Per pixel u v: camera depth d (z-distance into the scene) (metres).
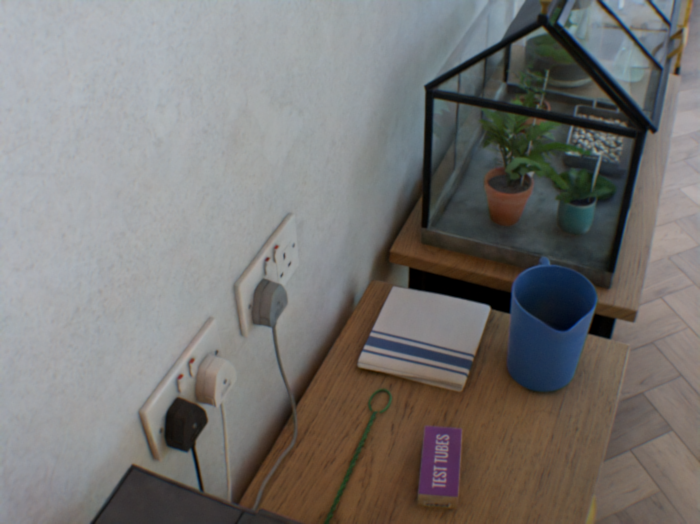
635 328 2.308
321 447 1.111
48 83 0.575
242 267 0.960
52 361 0.657
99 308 0.706
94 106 0.634
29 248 0.600
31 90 0.560
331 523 1.019
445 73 1.213
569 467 1.071
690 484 1.895
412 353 1.217
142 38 0.670
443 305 1.290
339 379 1.204
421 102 1.493
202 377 0.888
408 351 1.220
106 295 0.712
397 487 1.059
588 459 1.079
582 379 1.188
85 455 0.732
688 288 2.427
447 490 1.020
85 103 0.622
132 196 0.715
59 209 0.624
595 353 1.226
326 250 1.211
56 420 0.679
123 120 0.675
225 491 1.063
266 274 0.998
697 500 1.858
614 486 1.907
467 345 1.227
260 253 0.986
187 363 0.865
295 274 1.120
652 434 2.020
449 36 1.569
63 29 0.575
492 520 1.015
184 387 0.862
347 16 1.073
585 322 1.085
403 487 1.058
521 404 1.158
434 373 1.188
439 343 1.231
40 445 0.663
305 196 1.088
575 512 1.017
